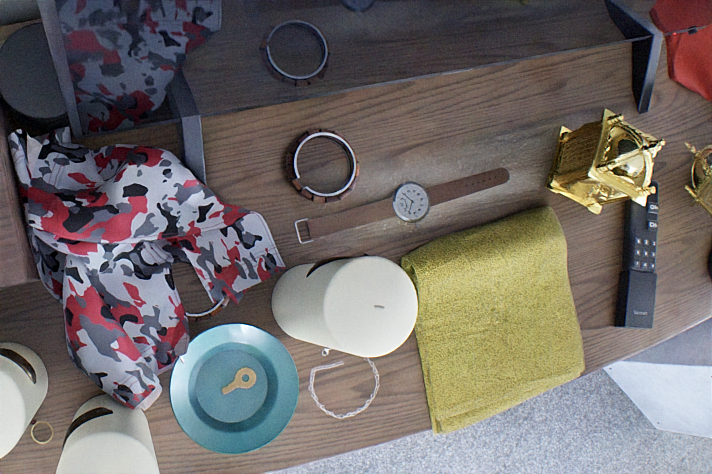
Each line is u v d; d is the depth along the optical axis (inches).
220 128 25.87
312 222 25.04
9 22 28.20
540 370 23.48
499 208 25.29
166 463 23.28
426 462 53.01
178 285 24.63
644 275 23.92
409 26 17.58
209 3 13.66
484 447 53.20
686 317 24.26
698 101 26.36
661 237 25.03
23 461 23.25
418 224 25.15
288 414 22.88
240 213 24.05
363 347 17.73
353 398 23.78
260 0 13.97
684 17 22.21
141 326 23.85
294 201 25.31
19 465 23.22
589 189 23.73
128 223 22.66
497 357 23.65
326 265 20.18
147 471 17.01
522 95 26.28
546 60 26.62
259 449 23.40
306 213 25.22
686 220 25.18
